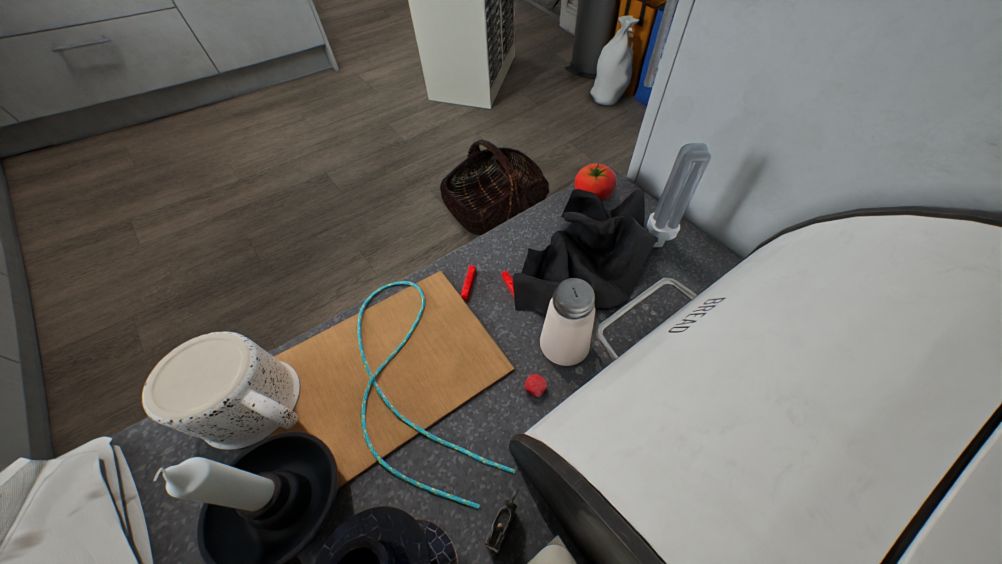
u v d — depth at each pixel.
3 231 1.729
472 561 0.347
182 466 0.253
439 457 0.393
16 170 2.011
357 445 0.396
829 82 0.373
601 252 0.525
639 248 0.485
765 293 0.339
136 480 0.390
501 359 0.446
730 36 0.416
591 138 2.164
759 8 0.387
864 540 0.203
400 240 1.766
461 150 2.121
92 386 1.407
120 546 0.343
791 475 0.222
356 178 1.999
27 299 1.594
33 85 1.916
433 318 0.477
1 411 1.148
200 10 2.048
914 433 0.231
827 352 0.271
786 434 0.237
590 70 2.450
